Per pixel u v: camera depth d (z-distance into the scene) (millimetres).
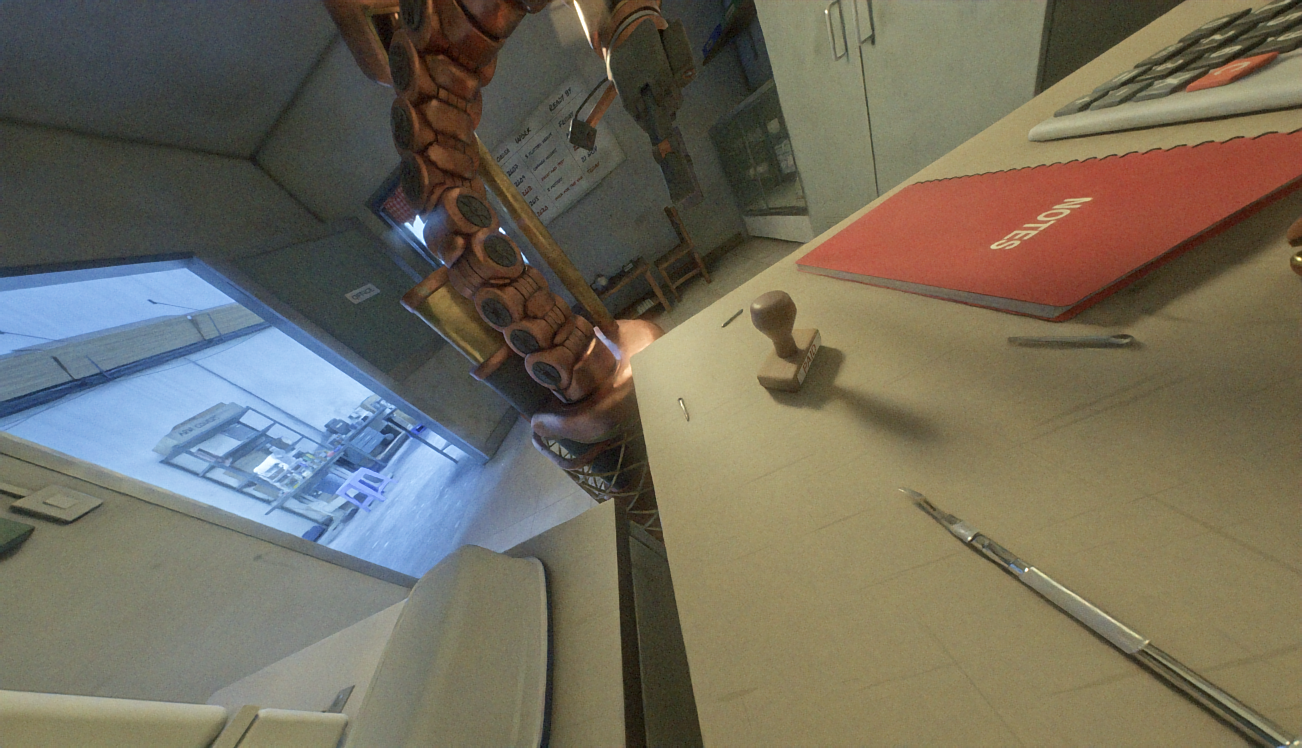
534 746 154
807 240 1690
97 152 1266
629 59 239
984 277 167
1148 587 79
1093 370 118
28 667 678
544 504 1462
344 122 1849
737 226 2441
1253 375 93
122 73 1197
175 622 867
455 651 155
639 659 186
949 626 95
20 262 957
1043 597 88
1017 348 141
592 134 313
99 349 3142
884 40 767
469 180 439
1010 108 629
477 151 439
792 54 1041
